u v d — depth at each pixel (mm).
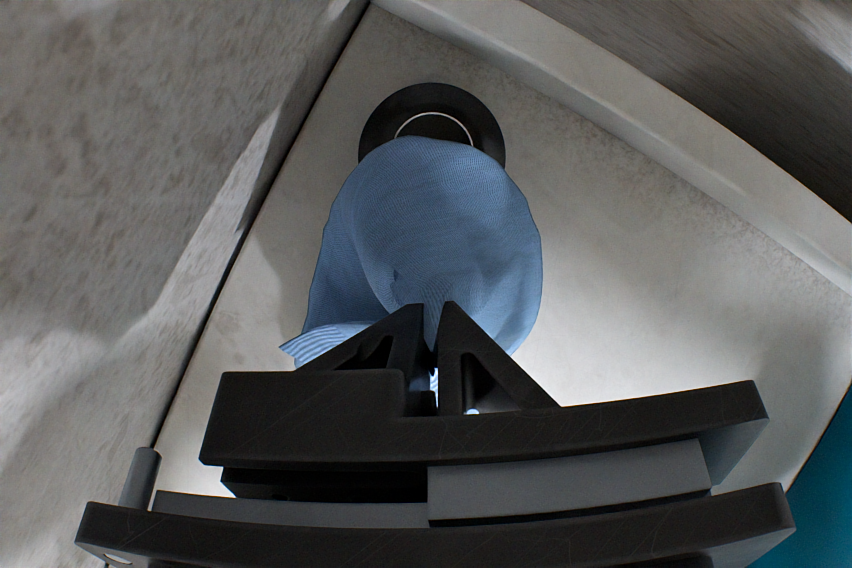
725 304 200
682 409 69
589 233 200
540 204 200
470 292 138
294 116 194
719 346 201
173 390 213
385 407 77
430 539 60
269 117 168
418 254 137
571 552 56
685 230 199
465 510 65
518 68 181
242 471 80
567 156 198
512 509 64
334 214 185
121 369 143
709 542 53
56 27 60
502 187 166
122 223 107
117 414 155
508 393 104
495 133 175
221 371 206
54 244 84
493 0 166
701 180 183
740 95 374
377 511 71
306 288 203
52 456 116
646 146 184
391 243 140
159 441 209
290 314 204
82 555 173
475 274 143
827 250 168
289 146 209
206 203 152
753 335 201
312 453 72
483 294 143
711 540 53
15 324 80
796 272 199
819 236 168
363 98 199
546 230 200
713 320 201
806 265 199
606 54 166
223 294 204
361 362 105
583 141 198
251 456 72
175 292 161
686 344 202
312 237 202
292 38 149
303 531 63
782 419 203
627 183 198
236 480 79
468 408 129
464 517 64
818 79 280
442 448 70
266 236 202
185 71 102
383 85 198
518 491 66
